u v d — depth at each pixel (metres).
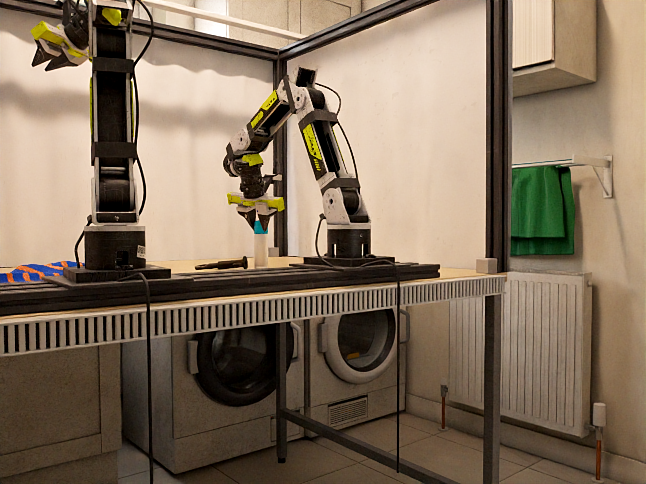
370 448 1.809
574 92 2.130
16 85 1.659
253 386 2.246
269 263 1.804
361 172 1.882
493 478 1.443
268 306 0.966
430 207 1.641
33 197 1.704
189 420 2.098
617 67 2.006
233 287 0.977
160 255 1.936
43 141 1.724
